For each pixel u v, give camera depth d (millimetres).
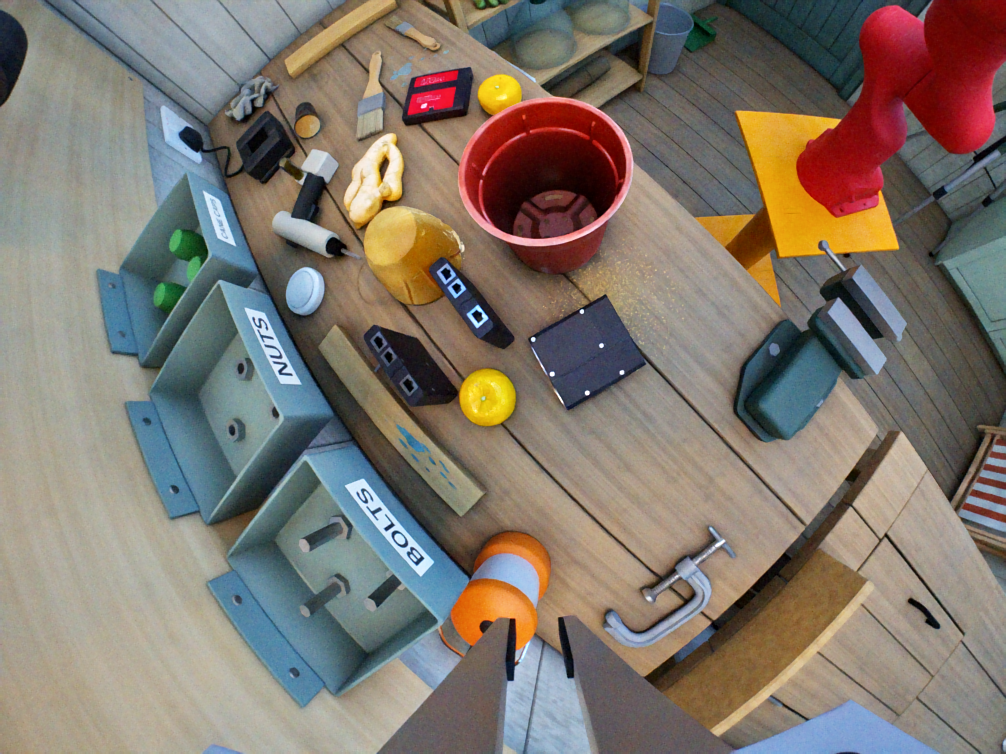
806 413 394
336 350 429
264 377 177
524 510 425
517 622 270
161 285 197
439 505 421
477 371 413
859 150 520
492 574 313
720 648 388
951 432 1320
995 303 1219
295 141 505
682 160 1481
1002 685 349
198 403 212
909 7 956
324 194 488
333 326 454
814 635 300
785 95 1582
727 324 472
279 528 199
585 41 1074
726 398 456
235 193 486
